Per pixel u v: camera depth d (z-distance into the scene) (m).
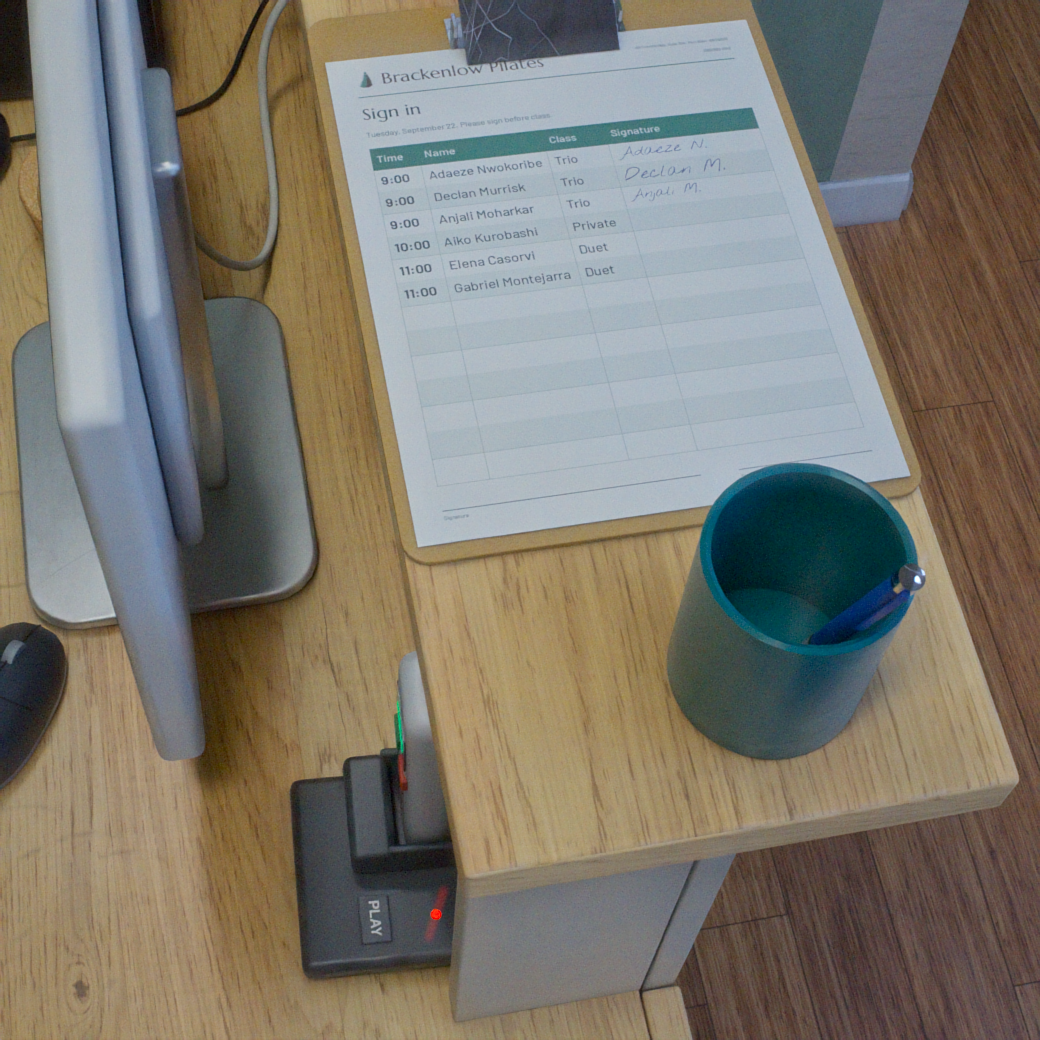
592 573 0.758
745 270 0.837
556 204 0.852
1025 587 1.962
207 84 1.259
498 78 0.891
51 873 0.971
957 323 2.137
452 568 0.757
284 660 1.041
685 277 0.834
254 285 1.173
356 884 0.955
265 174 1.220
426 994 0.947
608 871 0.717
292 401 1.116
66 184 0.671
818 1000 1.723
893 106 2.045
